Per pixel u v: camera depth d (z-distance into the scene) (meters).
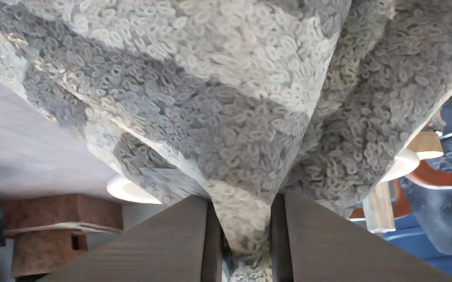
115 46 0.122
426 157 0.272
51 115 0.160
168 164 0.140
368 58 0.142
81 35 0.123
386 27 0.140
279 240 0.120
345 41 0.146
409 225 4.689
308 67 0.122
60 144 3.770
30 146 3.759
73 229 5.452
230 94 0.119
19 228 5.220
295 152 0.129
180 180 0.137
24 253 5.323
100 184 4.942
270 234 0.130
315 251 0.114
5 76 0.164
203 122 0.122
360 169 0.142
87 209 5.282
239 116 0.120
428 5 0.136
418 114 0.140
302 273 0.108
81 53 0.124
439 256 4.553
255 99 0.119
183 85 0.121
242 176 0.123
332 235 0.119
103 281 0.106
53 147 3.820
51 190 5.009
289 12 0.117
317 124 0.146
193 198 0.134
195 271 0.108
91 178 4.713
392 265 0.110
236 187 0.123
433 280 0.105
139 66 0.123
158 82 0.123
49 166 4.261
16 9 0.124
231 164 0.123
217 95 0.120
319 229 0.121
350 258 0.112
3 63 0.162
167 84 0.123
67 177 4.618
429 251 4.588
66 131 0.161
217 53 0.118
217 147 0.122
